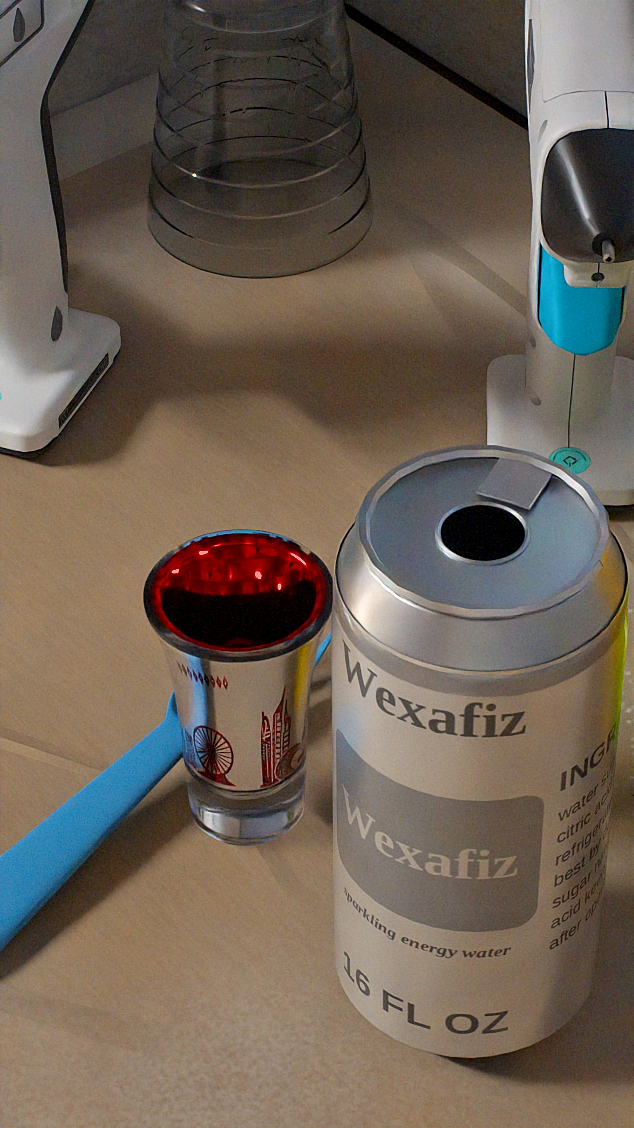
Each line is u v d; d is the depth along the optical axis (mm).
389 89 1024
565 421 844
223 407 886
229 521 845
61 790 761
